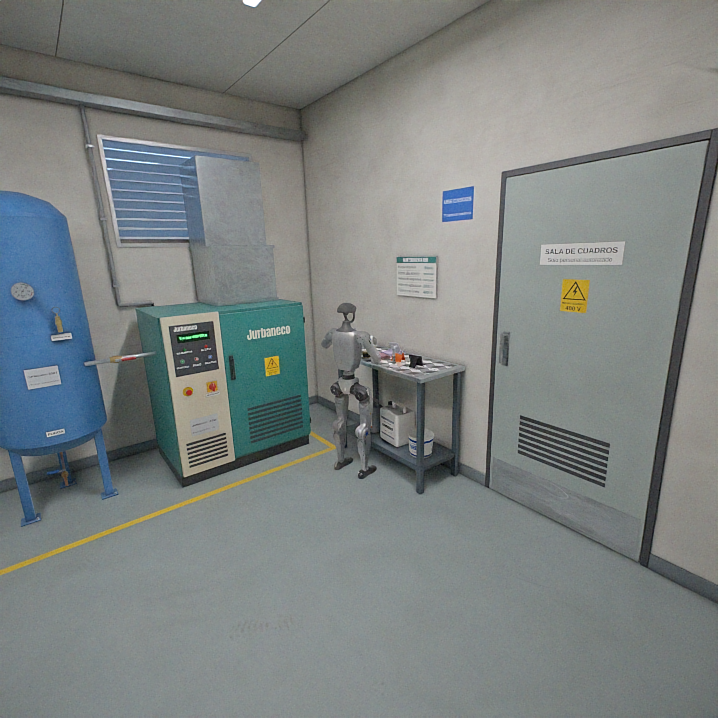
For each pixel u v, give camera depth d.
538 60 2.229
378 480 3.118
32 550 2.521
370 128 3.310
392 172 3.202
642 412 2.109
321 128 3.813
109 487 3.038
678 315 1.935
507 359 2.659
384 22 2.564
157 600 2.117
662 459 2.080
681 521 2.078
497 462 2.872
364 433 3.065
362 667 1.745
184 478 3.107
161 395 3.130
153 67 3.093
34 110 2.900
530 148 2.336
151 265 3.485
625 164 1.986
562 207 2.240
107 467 3.005
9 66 2.796
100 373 3.403
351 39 2.751
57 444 2.677
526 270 2.460
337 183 3.767
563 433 2.457
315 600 2.076
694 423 1.962
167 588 2.188
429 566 2.270
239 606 2.059
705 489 1.977
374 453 3.532
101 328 3.351
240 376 3.186
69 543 2.565
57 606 2.114
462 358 2.973
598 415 2.280
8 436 2.600
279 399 3.432
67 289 2.631
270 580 2.211
